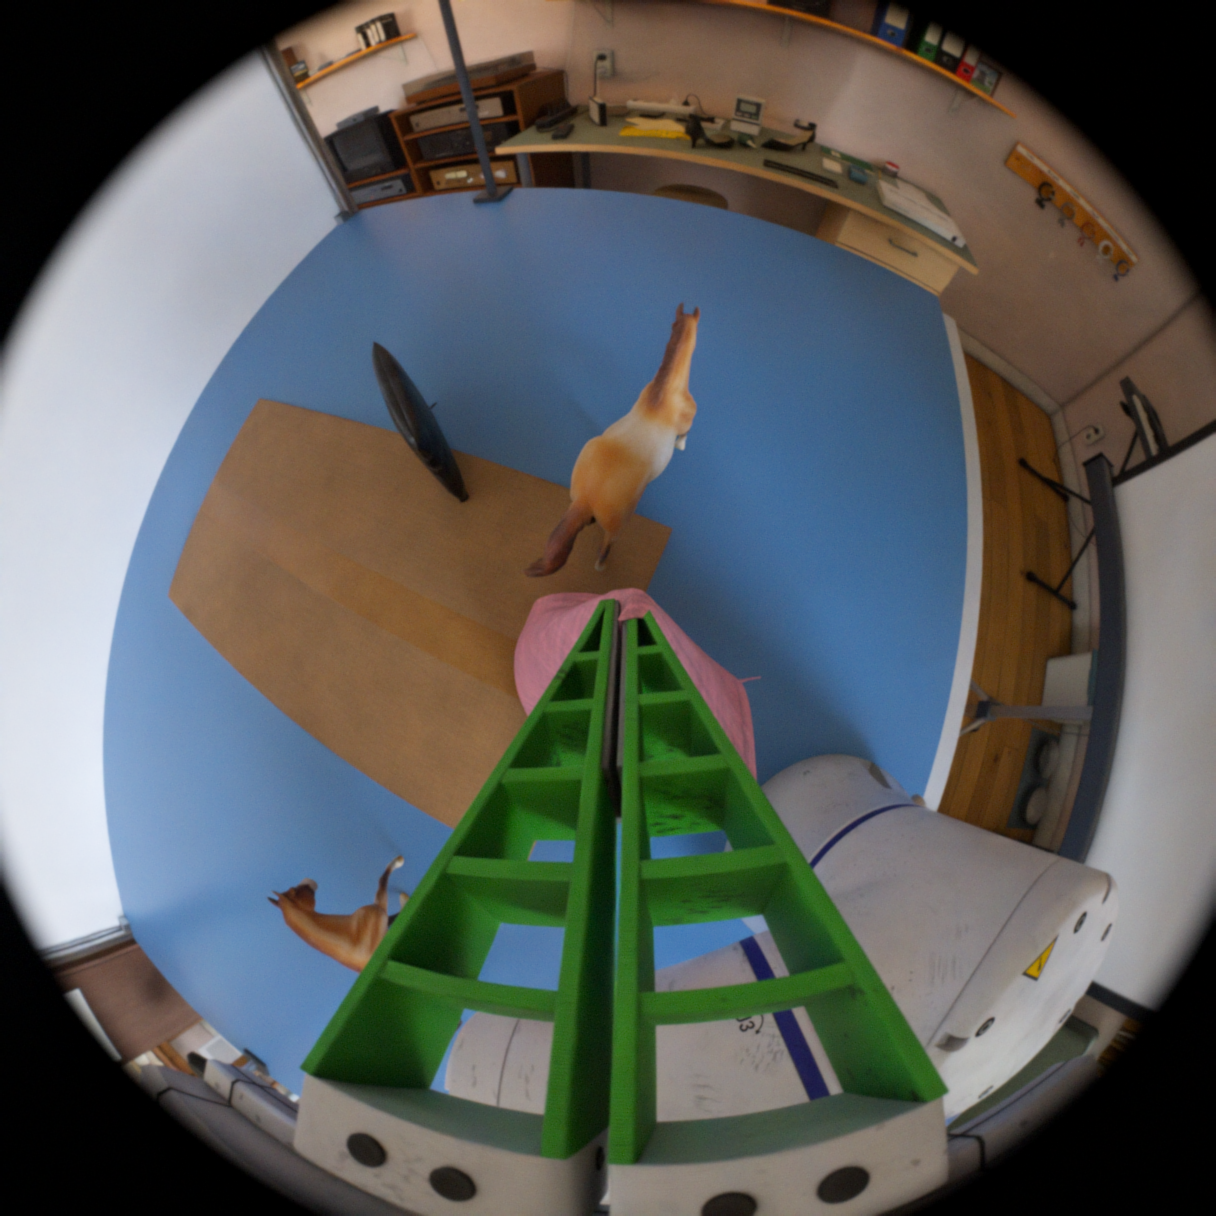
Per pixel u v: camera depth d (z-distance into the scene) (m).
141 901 0.297
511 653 0.362
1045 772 1.055
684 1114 0.078
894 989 0.096
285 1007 0.287
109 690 0.367
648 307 0.429
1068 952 0.056
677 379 0.260
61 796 0.205
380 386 0.287
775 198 1.135
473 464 0.392
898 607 0.365
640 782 0.055
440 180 1.019
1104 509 0.422
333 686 0.360
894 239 0.747
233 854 0.330
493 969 0.315
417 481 0.392
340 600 0.374
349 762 0.348
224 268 0.344
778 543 0.377
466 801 0.342
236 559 0.387
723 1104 0.079
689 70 0.577
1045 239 0.529
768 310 0.428
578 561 0.374
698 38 0.398
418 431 0.276
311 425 0.412
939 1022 0.068
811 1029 0.097
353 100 0.583
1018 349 1.168
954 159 0.498
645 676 0.086
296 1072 0.251
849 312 0.430
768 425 0.398
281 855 0.333
